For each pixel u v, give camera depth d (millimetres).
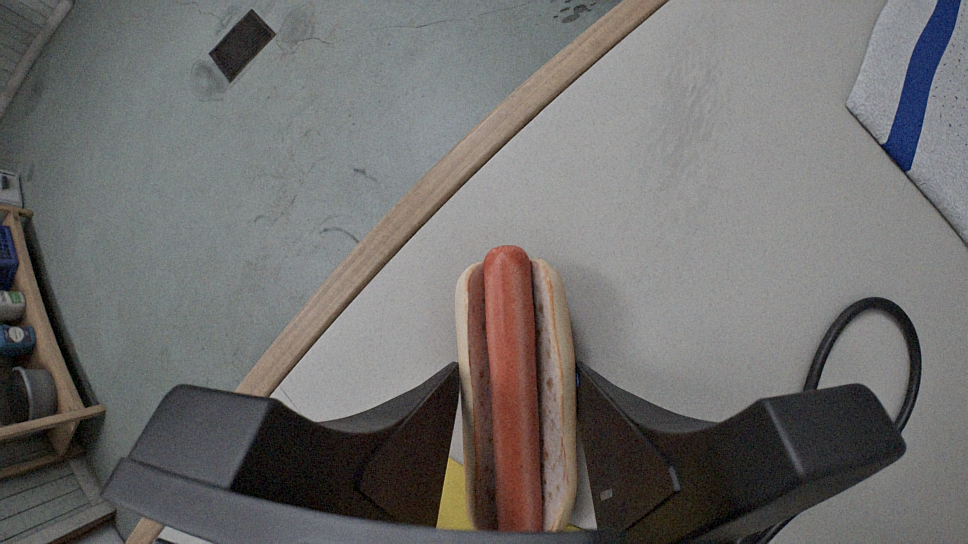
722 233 161
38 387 912
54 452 974
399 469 73
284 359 167
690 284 160
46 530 744
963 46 156
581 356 160
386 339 166
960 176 148
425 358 164
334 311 168
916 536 134
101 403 1121
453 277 166
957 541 129
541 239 165
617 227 164
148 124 1223
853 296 153
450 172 170
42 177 1275
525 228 166
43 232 1237
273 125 1165
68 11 1410
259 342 1095
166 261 1150
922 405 143
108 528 1030
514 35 1138
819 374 145
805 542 142
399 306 167
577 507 153
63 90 1326
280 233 1123
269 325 1098
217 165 1168
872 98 156
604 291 162
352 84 1157
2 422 826
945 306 147
